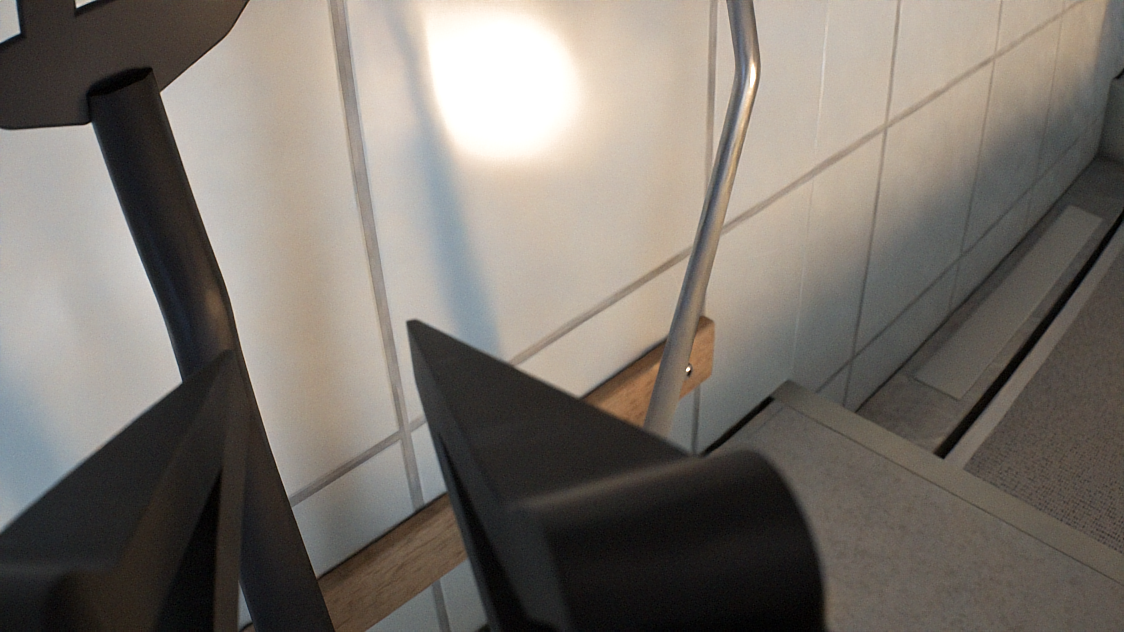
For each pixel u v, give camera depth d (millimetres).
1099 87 813
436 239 281
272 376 256
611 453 93
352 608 305
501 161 288
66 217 193
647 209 352
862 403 606
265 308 245
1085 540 399
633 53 312
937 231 591
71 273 199
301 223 244
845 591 389
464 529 118
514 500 86
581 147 312
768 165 403
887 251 538
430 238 279
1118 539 496
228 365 127
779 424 476
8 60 135
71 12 140
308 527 288
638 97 323
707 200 260
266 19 212
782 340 479
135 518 87
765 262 434
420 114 258
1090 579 380
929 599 382
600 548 69
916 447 458
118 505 90
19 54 136
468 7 255
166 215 161
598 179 325
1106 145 883
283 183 235
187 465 104
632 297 367
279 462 269
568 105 300
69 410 211
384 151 254
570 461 92
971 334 657
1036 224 784
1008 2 549
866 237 508
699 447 458
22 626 61
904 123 491
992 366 629
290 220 241
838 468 449
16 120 141
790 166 417
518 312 322
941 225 592
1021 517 415
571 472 90
